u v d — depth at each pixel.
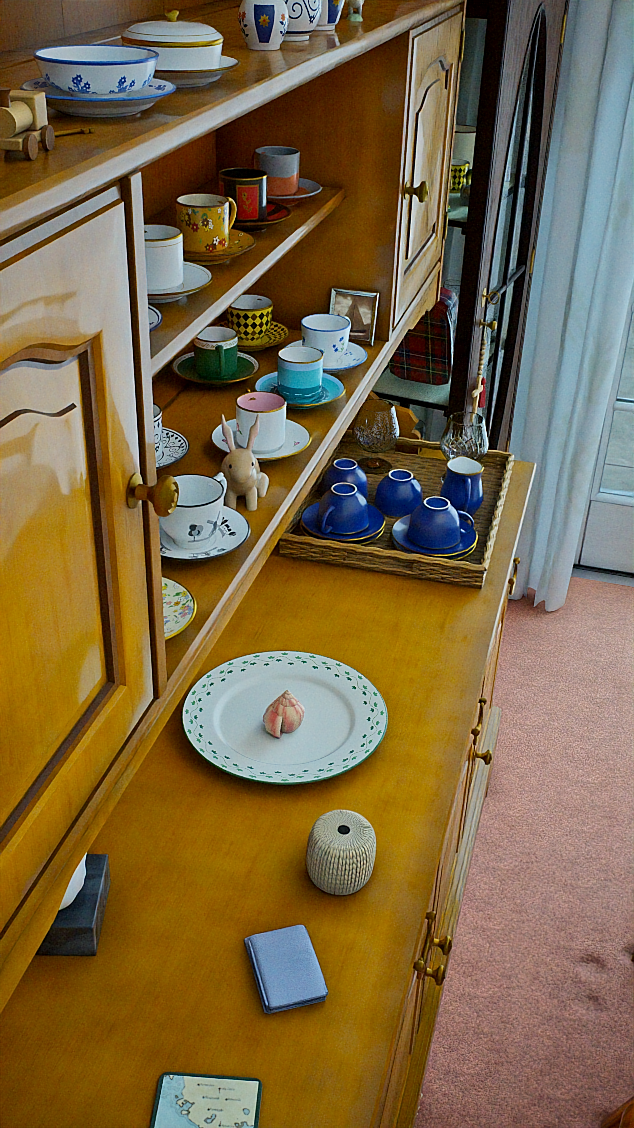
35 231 0.590
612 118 2.471
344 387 1.410
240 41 1.099
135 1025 1.076
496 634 2.023
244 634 1.636
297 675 1.536
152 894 1.215
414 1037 1.642
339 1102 1.015
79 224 0.628
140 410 0.762
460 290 2.091
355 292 1.574
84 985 1.113
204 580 1.049
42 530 0.646
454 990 2.034
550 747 2.616
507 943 2.128
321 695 1.508
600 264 2.604
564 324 2.711
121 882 1.228
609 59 2.417
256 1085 1.022
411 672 1.570
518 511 1.982
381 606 1.710
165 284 1.080
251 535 1.124
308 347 1.407
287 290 1.608
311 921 1.190
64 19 1.083
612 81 2.438
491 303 2.137
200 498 1.110
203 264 1.198
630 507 3.162
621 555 3.246
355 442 2.158
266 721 1.425
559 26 2.189
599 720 2.706
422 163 1.627
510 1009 2.003
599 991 2.041
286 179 1.407
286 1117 1.001
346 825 1.211
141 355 0.743
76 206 0.630
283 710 1.415
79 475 0.682
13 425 0.593
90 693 0.772
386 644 1.625
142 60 0.723
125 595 0.784
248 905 1.206
